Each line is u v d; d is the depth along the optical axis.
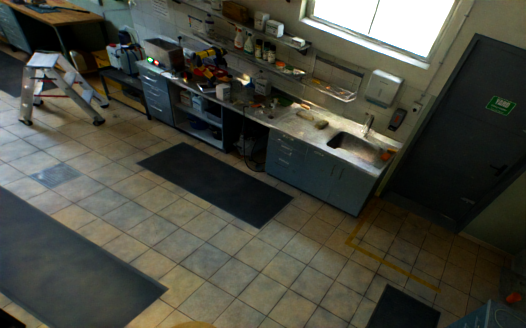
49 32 4.287
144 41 3.180
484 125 2.945
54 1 4.029
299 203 3.455
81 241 2.582
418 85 2.773
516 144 2.929
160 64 3.290
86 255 2.504
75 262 2.446
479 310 2.127
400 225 3.551
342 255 3.055
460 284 3.114
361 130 3.237
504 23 2.236
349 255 3.073
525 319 2.003
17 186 2.838
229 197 3.289
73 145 3.360
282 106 3.359
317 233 3.191
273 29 2.879
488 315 1.965
